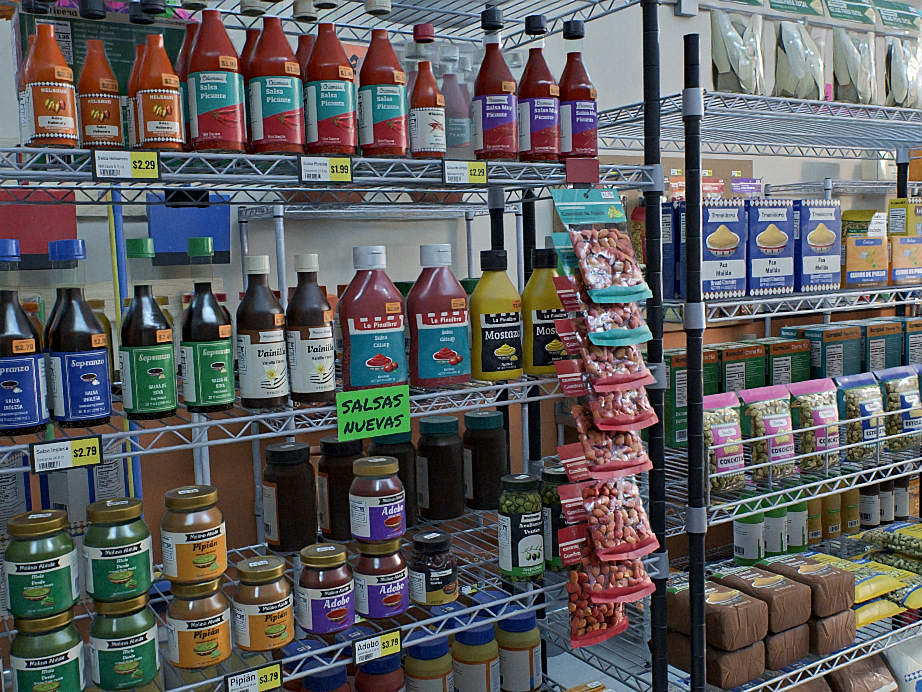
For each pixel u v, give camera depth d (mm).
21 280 2711
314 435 3234
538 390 1784
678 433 1871
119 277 2652
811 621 1619
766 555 2123
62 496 1291
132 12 1045
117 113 1032
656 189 1377
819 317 4648
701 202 1392
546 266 1304
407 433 1598
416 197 3139
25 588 969
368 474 1183
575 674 3417
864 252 1670
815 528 2212
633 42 3885
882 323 2181
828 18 4530
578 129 1319
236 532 3108
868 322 2218
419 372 1209
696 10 4002
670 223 1499
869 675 1751
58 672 987
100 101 1017
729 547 4339
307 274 1124
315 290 1125
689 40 1364
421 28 1181
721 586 1593
